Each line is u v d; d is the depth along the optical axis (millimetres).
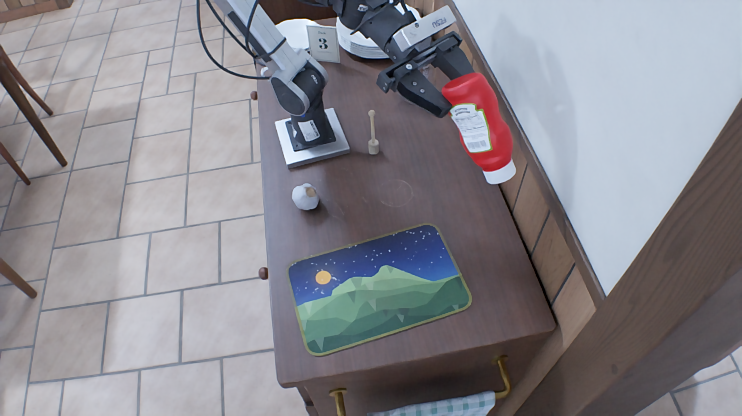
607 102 568
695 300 445
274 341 785
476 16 955
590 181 639
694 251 439
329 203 948
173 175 2101
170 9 2928
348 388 849
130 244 1889
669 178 478
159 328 1673
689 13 406
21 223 1966
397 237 895
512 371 958
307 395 885
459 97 658
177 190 2048
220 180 2073
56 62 2663
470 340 775
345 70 1189
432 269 854
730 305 468
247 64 2550
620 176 567
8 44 2827
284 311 816
